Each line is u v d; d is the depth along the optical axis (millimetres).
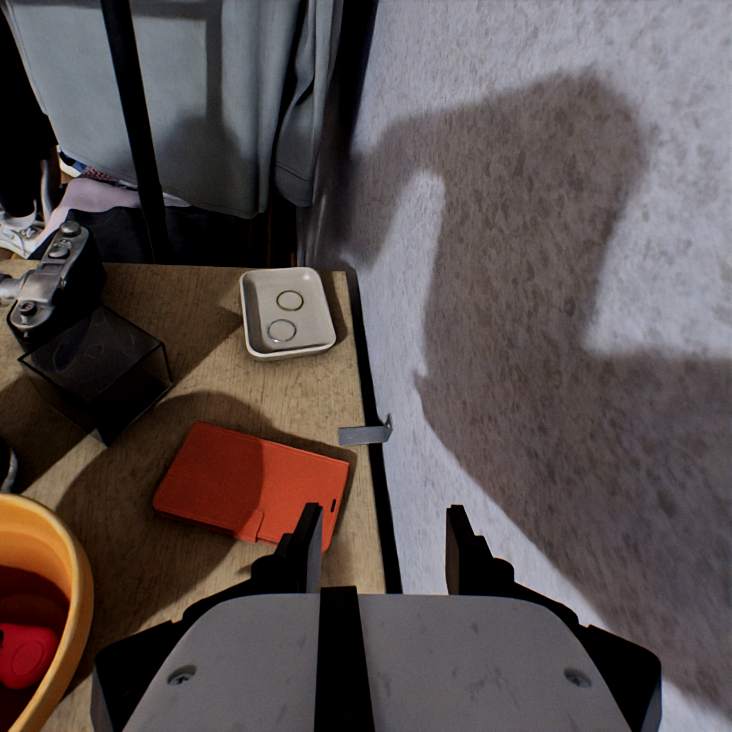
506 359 251
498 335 261
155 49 614
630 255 169
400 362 443
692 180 145
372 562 398
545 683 92
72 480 387
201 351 498
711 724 133
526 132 240
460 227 318
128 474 400
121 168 742
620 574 168
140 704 88
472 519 283
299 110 626
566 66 210
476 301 289
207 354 497
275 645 100
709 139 140
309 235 1426
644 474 159
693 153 145
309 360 522
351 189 739
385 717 81
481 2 299
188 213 1290
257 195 725
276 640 102
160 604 346
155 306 523
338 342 549
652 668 118
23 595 324
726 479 131
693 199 145
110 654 118
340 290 607
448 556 183
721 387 134
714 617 133
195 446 415
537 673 94
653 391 157
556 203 213
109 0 422
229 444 423
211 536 383
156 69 632
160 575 358
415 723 80
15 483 376
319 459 433
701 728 136
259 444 430
